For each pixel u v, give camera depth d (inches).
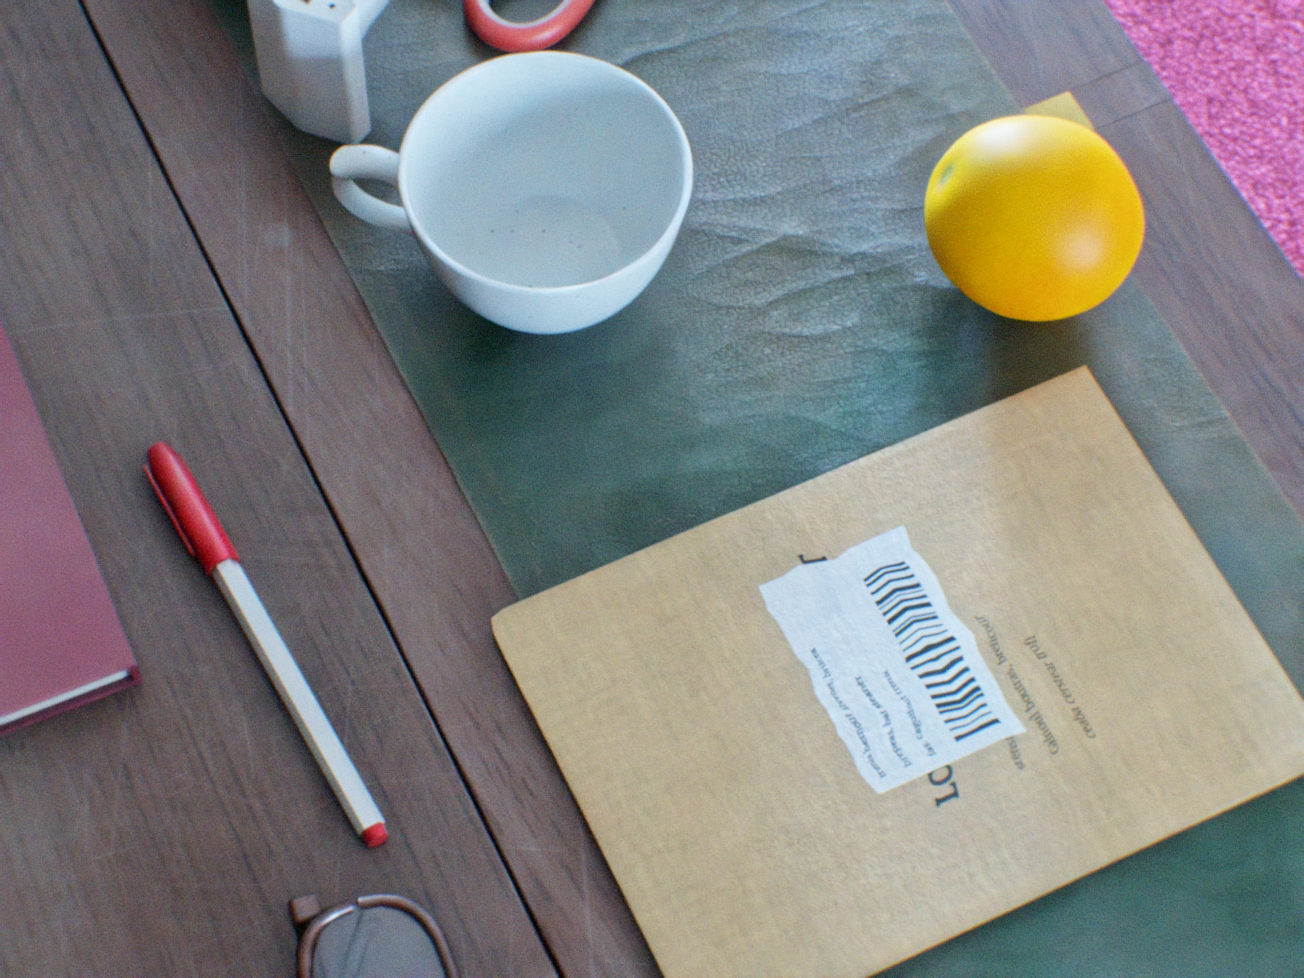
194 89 34.32
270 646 30.18
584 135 32.58
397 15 34.94
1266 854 29.57
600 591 30.77
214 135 33.98
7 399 31.43
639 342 32.60
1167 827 29.51
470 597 30.91
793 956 28.71
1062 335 32.78
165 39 34.70
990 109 34.41
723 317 32.80
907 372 32.48
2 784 29.68
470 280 30.26
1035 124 31.28
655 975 28.78
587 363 32.44
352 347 32.51
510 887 29.22
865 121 34.28
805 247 33.32
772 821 29.44
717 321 32.77
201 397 32.12
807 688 30.22
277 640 30.27
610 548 31.23
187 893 29.12
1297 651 30.78
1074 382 32.27
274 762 29.87
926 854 29.29
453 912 29.07
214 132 34.00
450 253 32.21
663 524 31.40
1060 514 31.39
